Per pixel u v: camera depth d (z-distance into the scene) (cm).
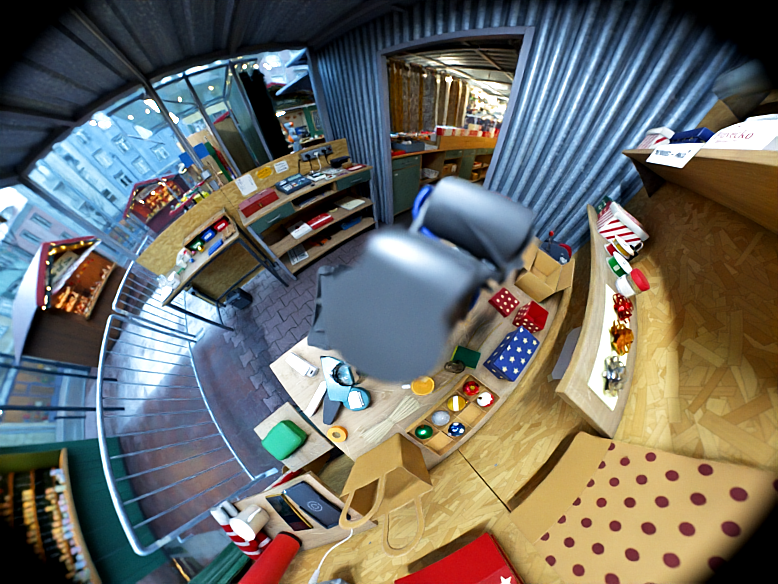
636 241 16.9
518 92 25.0
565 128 25.7
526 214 7.6
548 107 23.2
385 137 99.4
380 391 44.0
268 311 154.6
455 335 51.3
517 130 42.6
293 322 147.9
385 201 172.9
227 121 84.5
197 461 57.8
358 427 38.3
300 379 46.0
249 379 119.0
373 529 12.1
